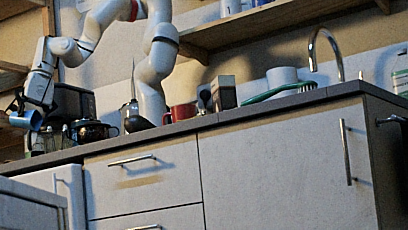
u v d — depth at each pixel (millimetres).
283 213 2046
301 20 2680
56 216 951
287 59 2720
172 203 2256
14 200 814
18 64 3534
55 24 3411
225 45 2883
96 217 2423
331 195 1970
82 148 2445
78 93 2946
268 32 2778
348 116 1954
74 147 2465
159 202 2284
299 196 2021
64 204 983
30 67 3435
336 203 1961
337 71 2608
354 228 1929
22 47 3525
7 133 3499
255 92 2788
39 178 2513
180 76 2985
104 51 3236
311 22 2690
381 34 2526
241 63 2829
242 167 2126
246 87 2811
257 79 2786
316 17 2663
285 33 2730
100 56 3248
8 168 2637
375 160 1942
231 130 2153
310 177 2006
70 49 2657
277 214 2056
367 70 2547
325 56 2637
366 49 2553
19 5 3428
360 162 1929
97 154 2435
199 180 2206
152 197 2300
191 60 2976
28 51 3501
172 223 2253
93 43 2768
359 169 1930
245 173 2119
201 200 2198
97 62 3256
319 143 1996
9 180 800
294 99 2022
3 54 3597
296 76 2623
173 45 2589
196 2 2977
